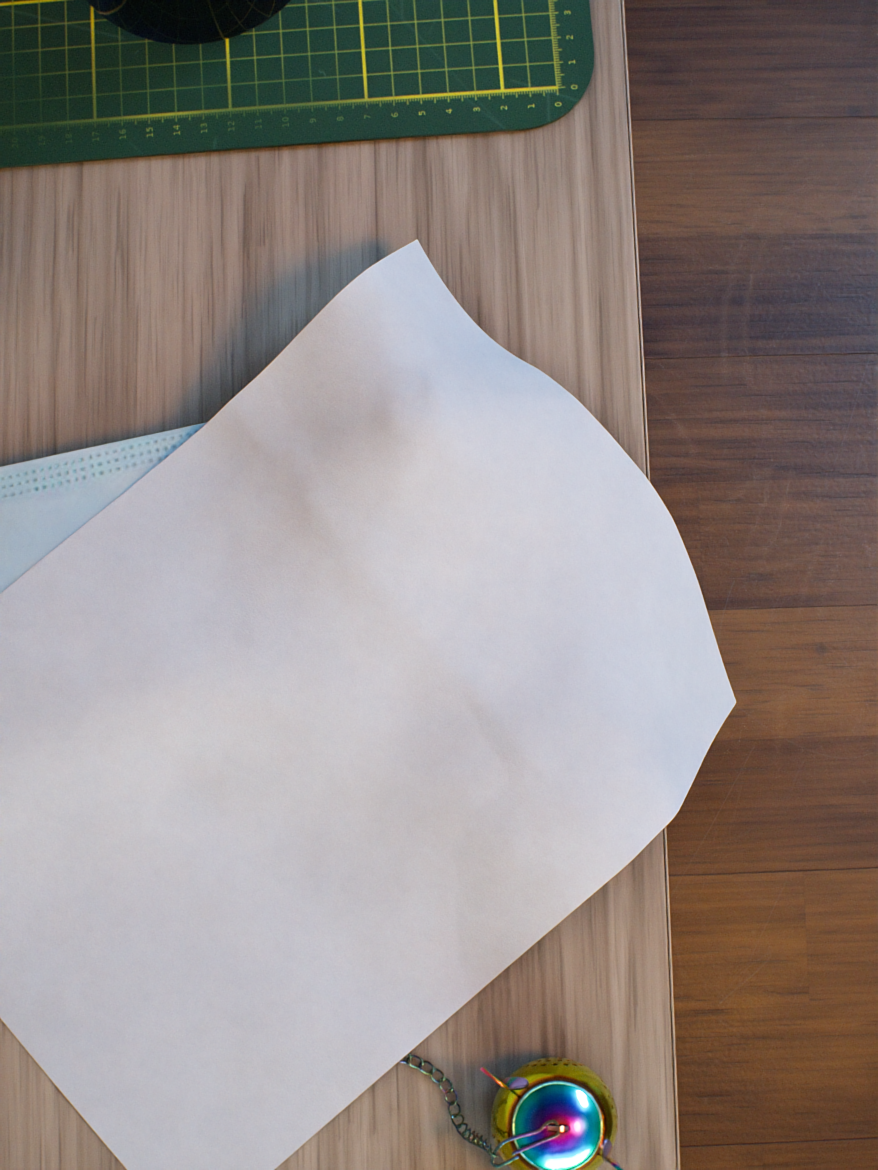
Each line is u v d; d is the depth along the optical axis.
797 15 1.541
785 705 1.444
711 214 1.511
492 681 0.663
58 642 0.667
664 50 1.536
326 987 0.664
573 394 0.701
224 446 0.676
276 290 0.709
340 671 0.664
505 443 0.667
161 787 0.669
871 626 1.454
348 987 0.664
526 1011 0.663
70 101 0.720
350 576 0.662
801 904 1.418
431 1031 0.661
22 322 0.707
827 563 1.462
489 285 0.709
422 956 0.664
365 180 0.716
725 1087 1.396
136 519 0.675
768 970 1.410
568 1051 0.661
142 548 0.673
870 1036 1.401
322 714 0.666
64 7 0.727
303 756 0.669
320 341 0.664
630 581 0.683
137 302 0.708
